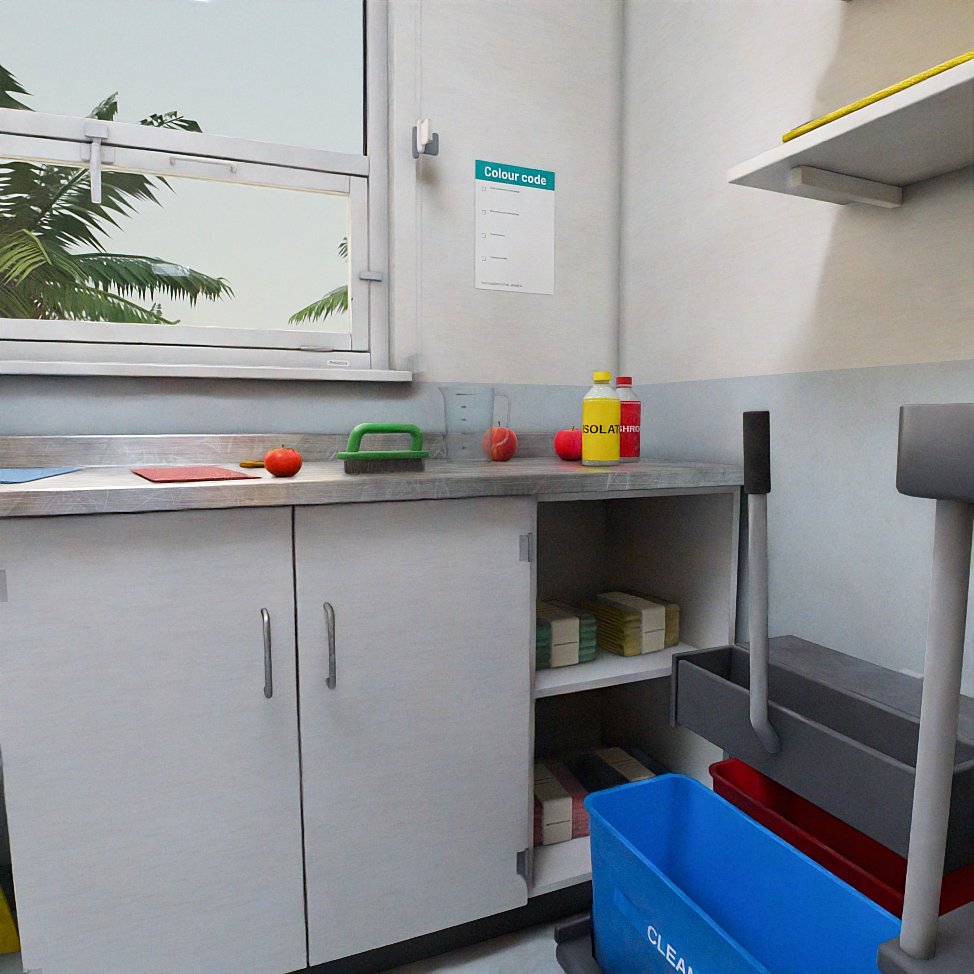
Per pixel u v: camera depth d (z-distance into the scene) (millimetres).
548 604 1499
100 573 941
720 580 1436
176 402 1410
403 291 1575
